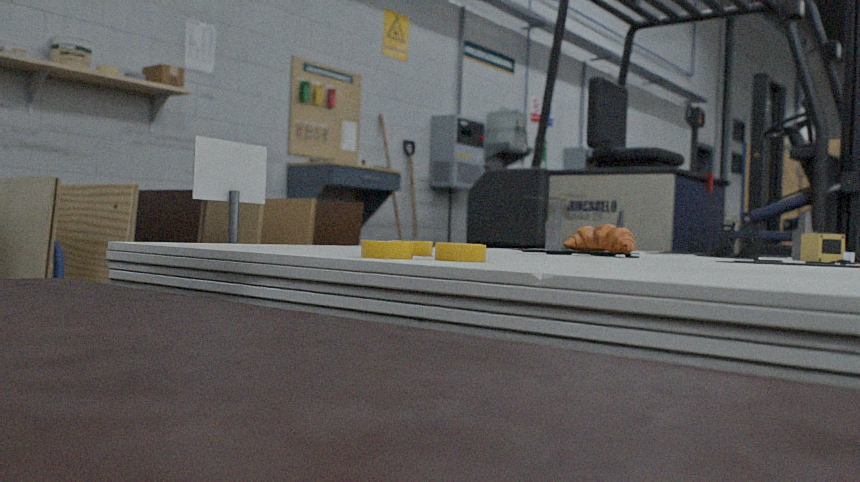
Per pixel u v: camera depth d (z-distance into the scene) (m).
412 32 6.115
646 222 4.361
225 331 0.567
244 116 4.830
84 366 0.410
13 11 3.710
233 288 0.903
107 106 4.107
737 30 12.704
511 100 7.326
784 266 1.251
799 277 0.792
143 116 4.277
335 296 0.799
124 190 2.854
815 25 4.723
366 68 5.704
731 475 0.262
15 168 3.744
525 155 7.096
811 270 1.077
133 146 4.235
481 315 0.685
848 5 3.929
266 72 4.957
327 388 0.378
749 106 13.402
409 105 6.118
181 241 3.125
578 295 0.622
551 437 0.302
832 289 0.575
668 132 10.581
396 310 0.746
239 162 1.403
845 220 3.912
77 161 3.988
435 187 6.401
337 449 0.274
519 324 0.660
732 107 12.629
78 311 0.654
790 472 0.268
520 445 0.289
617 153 4.756
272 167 5.024
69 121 3.947
